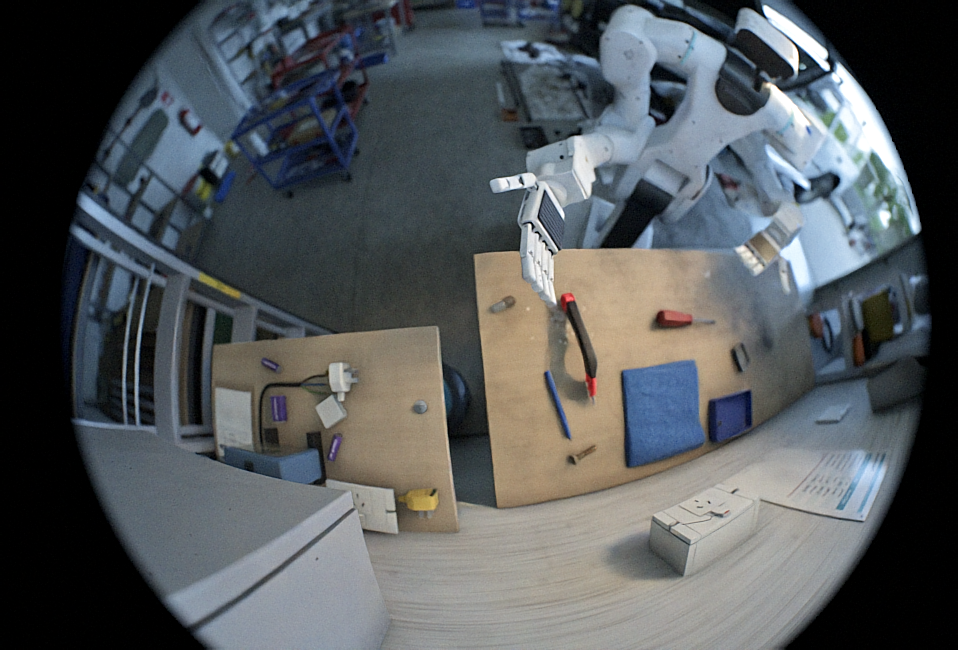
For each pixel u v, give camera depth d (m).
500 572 0.236
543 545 0.289
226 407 0.361
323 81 0.940
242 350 0.396
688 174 0.498
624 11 0.238
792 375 0.504
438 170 1.679
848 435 0.161
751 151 0.421
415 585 0.206
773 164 1.419
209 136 1.458
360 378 0.400
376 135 1.780
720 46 0.182
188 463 0.124
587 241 1.021
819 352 0.677
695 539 0.158
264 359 0.384
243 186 1.673
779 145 0.274
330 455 0.353
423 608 0.166
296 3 1.440
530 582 0.210
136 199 0.582
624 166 0.615
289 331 0.829
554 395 0.474
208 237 1.536
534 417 0.472
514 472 0.447
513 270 0.538
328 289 1.450
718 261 0.575
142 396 0.341
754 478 0.261
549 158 0.384
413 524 0.346
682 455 0.456
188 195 1.322
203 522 0.059
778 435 0.359
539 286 0.310
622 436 0.466
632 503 0.357
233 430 0.352
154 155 0.737
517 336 0.507
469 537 0.330
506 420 0.470
